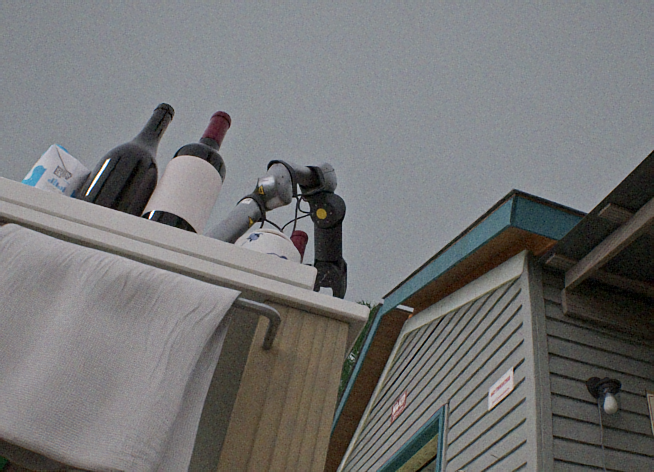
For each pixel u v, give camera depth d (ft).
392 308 14.911
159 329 1.505
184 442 1.461
